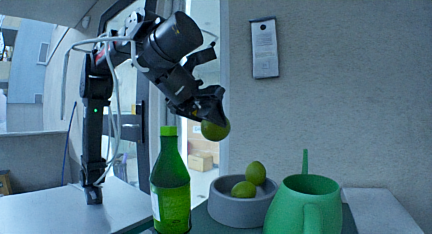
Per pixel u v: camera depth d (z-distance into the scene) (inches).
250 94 26.61
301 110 22.62
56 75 109.00
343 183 19.19
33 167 62.78
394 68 14.75
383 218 9.91
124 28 11.23
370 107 17.26
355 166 18.38
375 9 15.04
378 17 15.02
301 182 10.47
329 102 20.47
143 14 9.66
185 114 14.22
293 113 23.24
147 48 8.90
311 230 5.08
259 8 25.03
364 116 17.79
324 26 19.95
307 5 20.88
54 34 147.41
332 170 20.18
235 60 27.75
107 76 16.82
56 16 64.97
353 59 18.19
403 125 14.35
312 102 21.75
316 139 21.53
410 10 11.24
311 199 7.06
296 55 22.60
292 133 23.35
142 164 41.36
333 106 20.18
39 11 54.18
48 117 134.11
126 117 44.65
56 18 66.83
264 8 24.58
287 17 22.78
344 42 18.64
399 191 14.03
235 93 27.93
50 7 55.25
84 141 16.17
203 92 10.84
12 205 10.86
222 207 13.98
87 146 16.09
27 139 60.90
